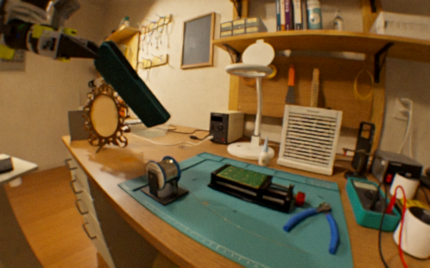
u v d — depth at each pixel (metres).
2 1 0.113
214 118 0.654
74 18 1.530
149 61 1.253
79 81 1.849
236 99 0.851
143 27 1.263
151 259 0.664
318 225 0.196
